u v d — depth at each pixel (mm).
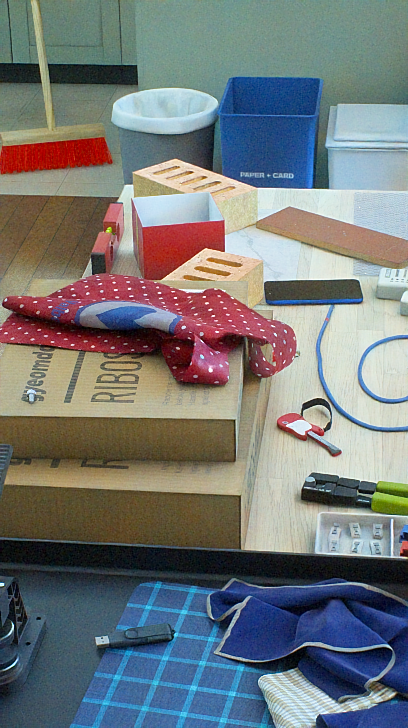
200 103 4163
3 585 1340
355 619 1407
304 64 4276
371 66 4256
